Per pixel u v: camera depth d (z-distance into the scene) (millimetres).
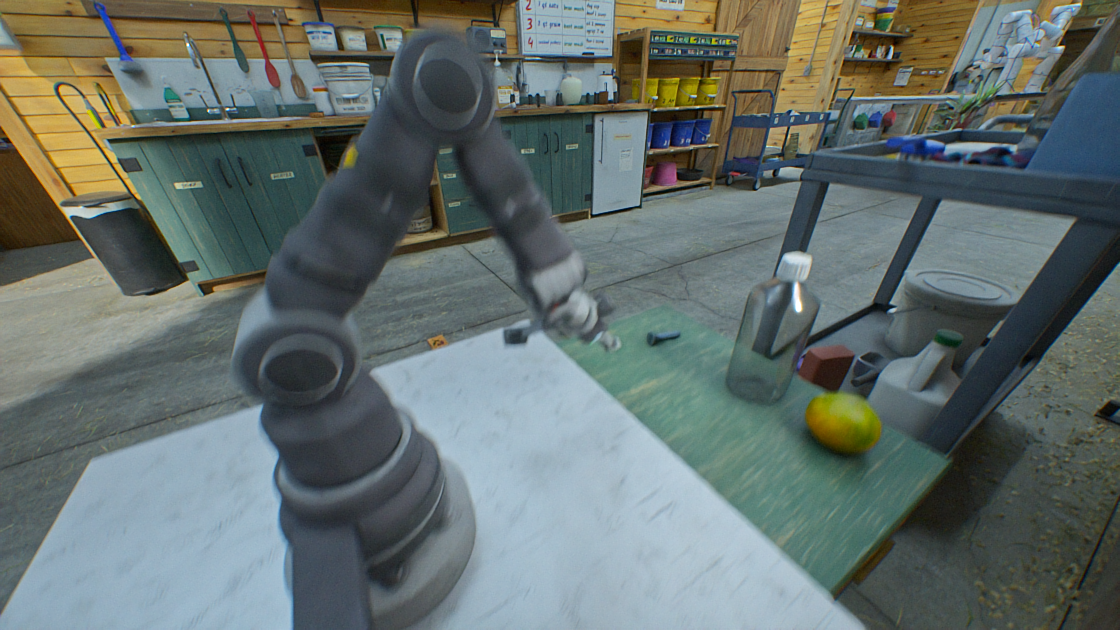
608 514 406
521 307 1984
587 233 3033
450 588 343
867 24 6196
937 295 1086
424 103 205
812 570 361
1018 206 590
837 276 2198
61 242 3265
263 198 2137
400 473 292
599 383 607
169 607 341
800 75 5430
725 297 2013
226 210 2078
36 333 1900
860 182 758
